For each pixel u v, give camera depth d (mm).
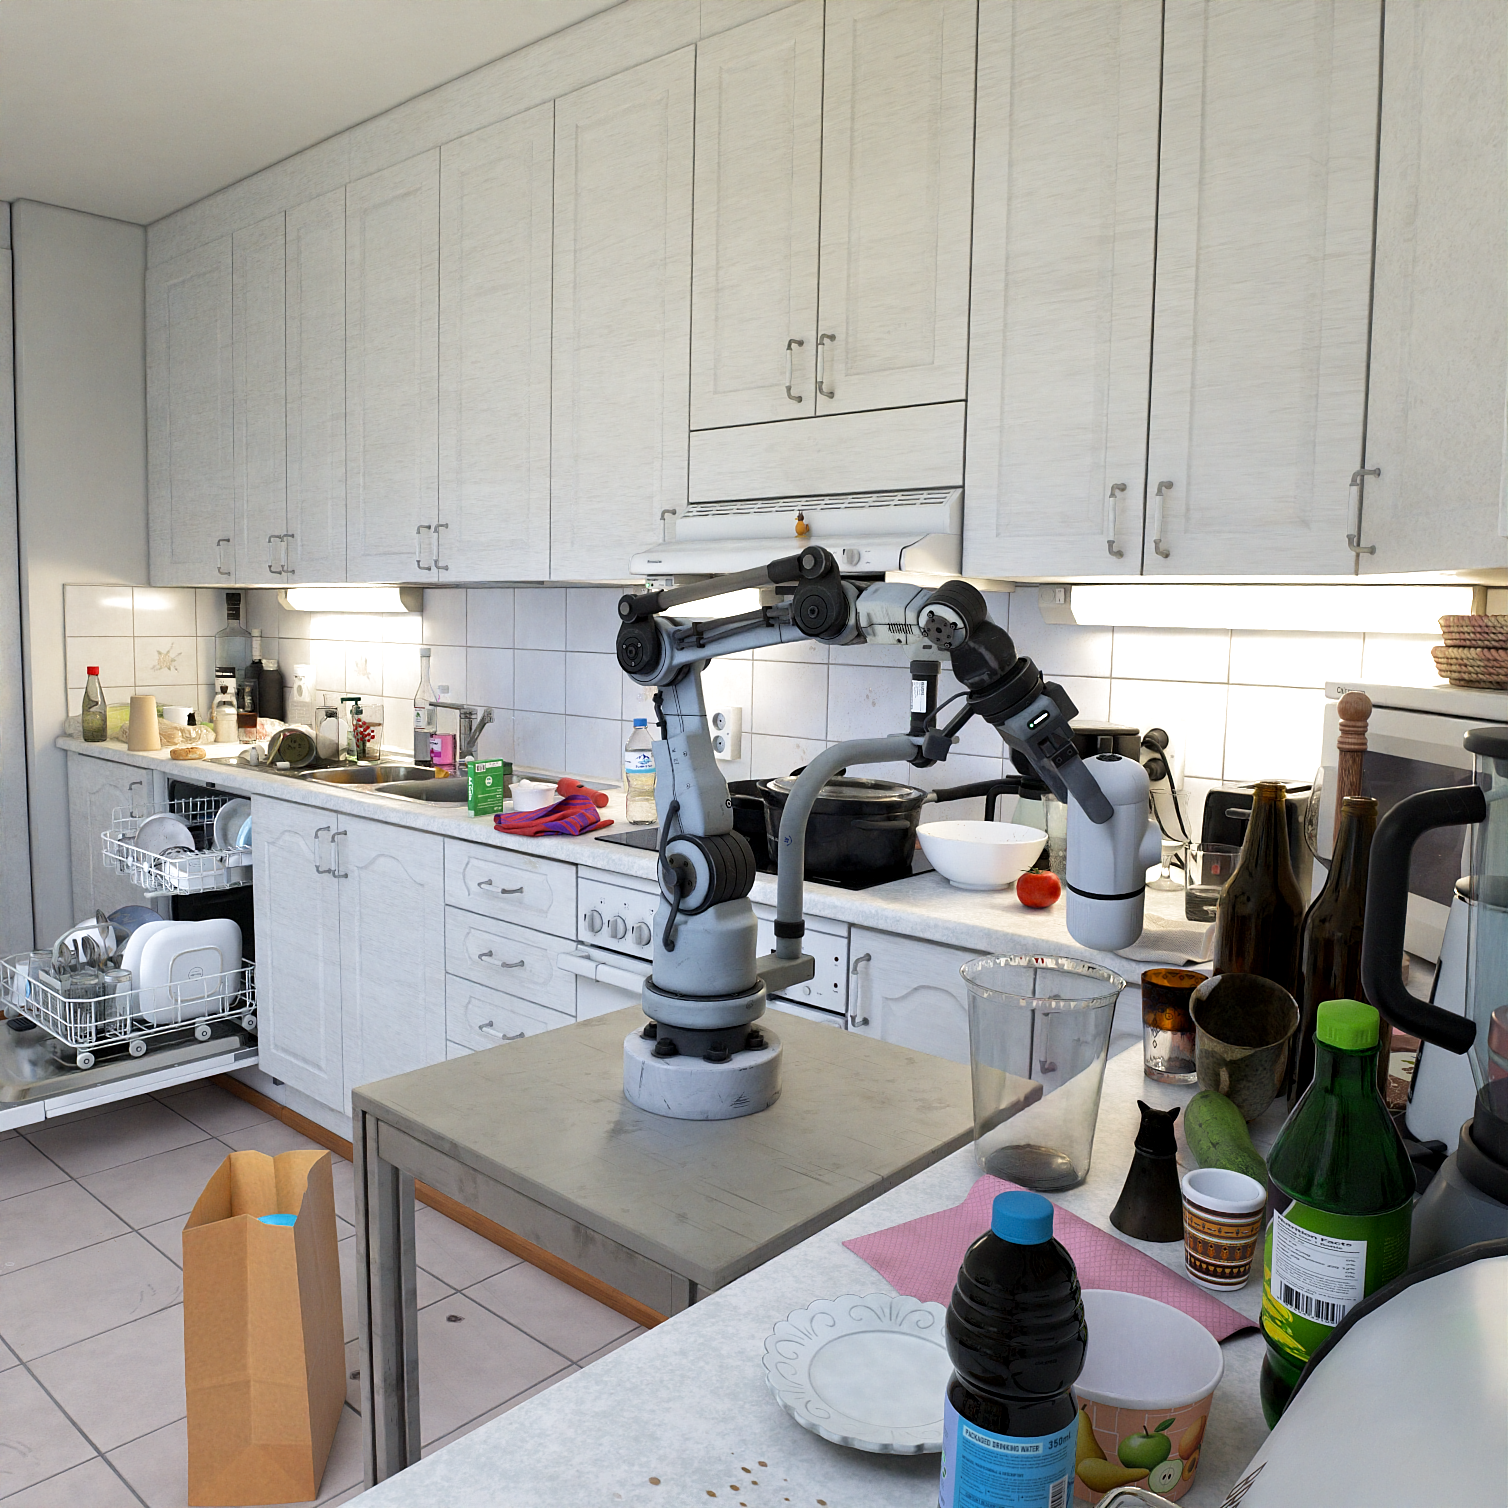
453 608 3369
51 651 3688
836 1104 1088
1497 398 1284
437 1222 2609
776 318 2148
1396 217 1465
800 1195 912
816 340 2097
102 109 2876
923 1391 603
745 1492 552
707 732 1102
